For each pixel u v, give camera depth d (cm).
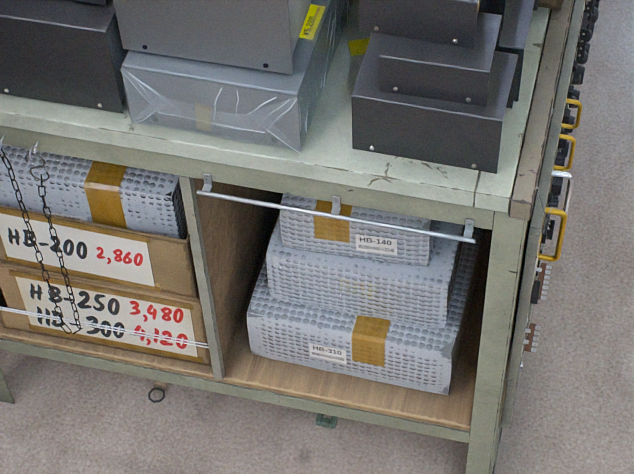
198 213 174.0
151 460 220.4
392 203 161.5
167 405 226.5
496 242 162.6
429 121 153.5
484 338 179.0
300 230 185.4
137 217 185.3
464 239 161.0
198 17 150.6
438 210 160.5
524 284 170.8
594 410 224.1
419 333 194.6
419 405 200.7
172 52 156.0
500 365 183.2
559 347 231.6
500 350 180.3
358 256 189.5
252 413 225.2
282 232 186.7
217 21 150.4
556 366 229.3
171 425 224.2
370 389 202.6
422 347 193.2
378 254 186.4
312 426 223.5
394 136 156.9
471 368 204.4
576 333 233.2
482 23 152.0
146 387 228.7
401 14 148.3
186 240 181.8
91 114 164.7
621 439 220.7
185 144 161.8
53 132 166.1
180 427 223.9
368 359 199.0
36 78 162.8
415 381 200.4
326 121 163.1
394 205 161.7
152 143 163.2
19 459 221.1
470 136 153.7
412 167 158.5
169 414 225.5
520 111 163.4
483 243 213.4
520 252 163.0
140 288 193.2
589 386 226.8
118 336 204.6
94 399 227.5
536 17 173.0
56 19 155.0
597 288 238.8
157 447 221.8
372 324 195.8
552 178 210.6
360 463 219.2
